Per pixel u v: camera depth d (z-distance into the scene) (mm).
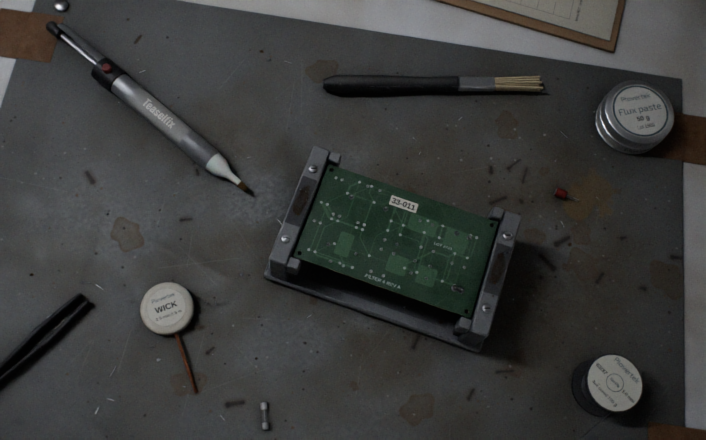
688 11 728
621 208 654
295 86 673
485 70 690
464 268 569
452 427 585
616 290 630
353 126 664
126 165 639
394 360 599
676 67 707
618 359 578
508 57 696
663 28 720
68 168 634
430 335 599
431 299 560
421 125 668
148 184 634
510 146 667
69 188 629
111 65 645
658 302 629
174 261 614
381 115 669
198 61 675
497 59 695
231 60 677
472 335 561
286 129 659
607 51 706
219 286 610
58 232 616
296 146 654
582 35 708
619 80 696
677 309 628
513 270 630
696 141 681
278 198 637
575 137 674
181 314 589
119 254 613
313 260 564
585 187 659
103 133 647
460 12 711
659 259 641
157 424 572
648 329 621
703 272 642
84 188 630
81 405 573
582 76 695
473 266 571
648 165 669
